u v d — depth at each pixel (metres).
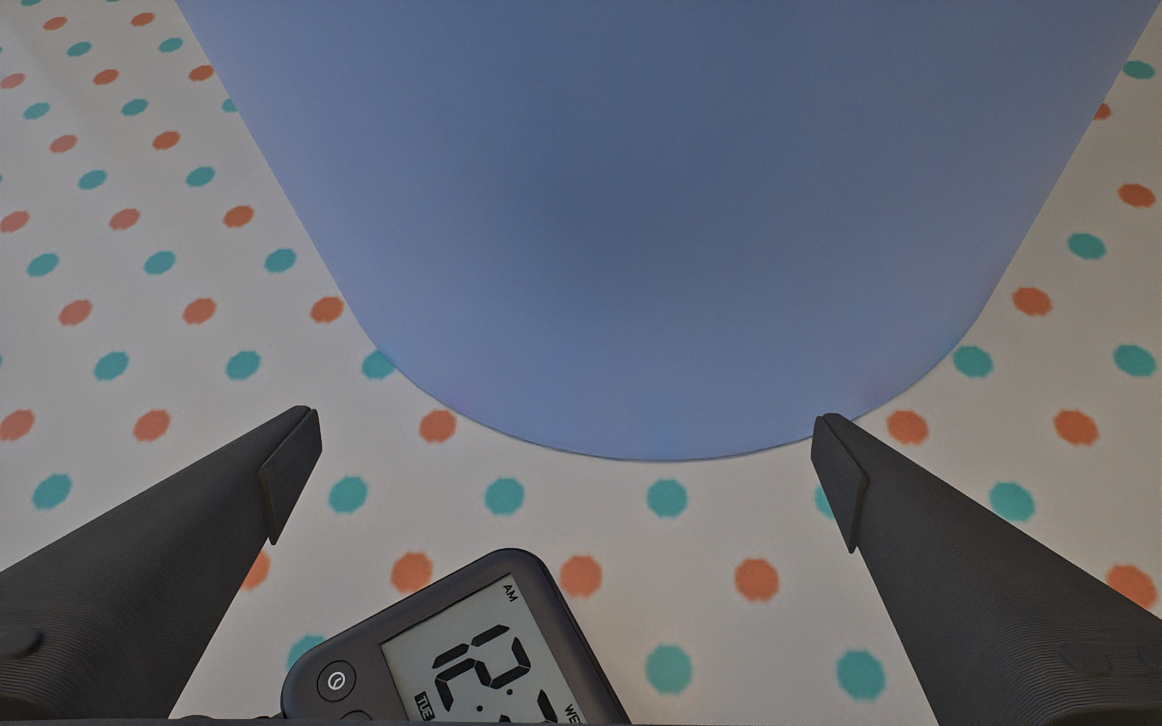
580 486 0.250
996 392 0.258
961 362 0.265
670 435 0.236
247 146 0.361
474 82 0.139
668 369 0.206
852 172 0.155
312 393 0.279
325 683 0.202
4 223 0.344
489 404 0.246
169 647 0.099
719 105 0.137
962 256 0.199
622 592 0.230
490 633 0.208
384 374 0.281
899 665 0.213
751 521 0.239
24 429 0.280
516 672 0.202
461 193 0.165
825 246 0.172
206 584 0.109
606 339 0.197
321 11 0.139
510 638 0.207
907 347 0.228
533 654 0.204
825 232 0.168
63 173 0.360
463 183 0.162
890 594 0.115
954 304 0.223
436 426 0.267
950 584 0.100
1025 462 0.243
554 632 0.205
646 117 0.139
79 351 0.299
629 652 0.220
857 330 0.205
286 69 0.159
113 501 0.261
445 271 0.192
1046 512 0.233
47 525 0.257
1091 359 0.262
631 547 0.237
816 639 0.218
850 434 0.141
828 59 0.131
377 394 0.277
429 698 0.200
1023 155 0.176
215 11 0.161
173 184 0.350
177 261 0.322
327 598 0.236
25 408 0.285
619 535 0.240
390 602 0.234
